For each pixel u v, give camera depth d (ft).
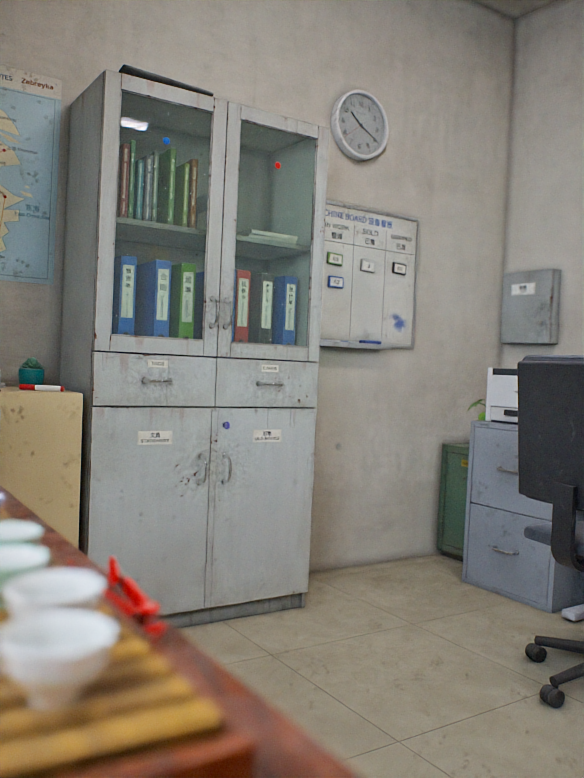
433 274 11.390
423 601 9.247
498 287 12.240
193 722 1.168
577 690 6.721
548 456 6.557
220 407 8.054
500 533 9.660
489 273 12.100
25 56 7.847
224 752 1.130
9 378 7.951
